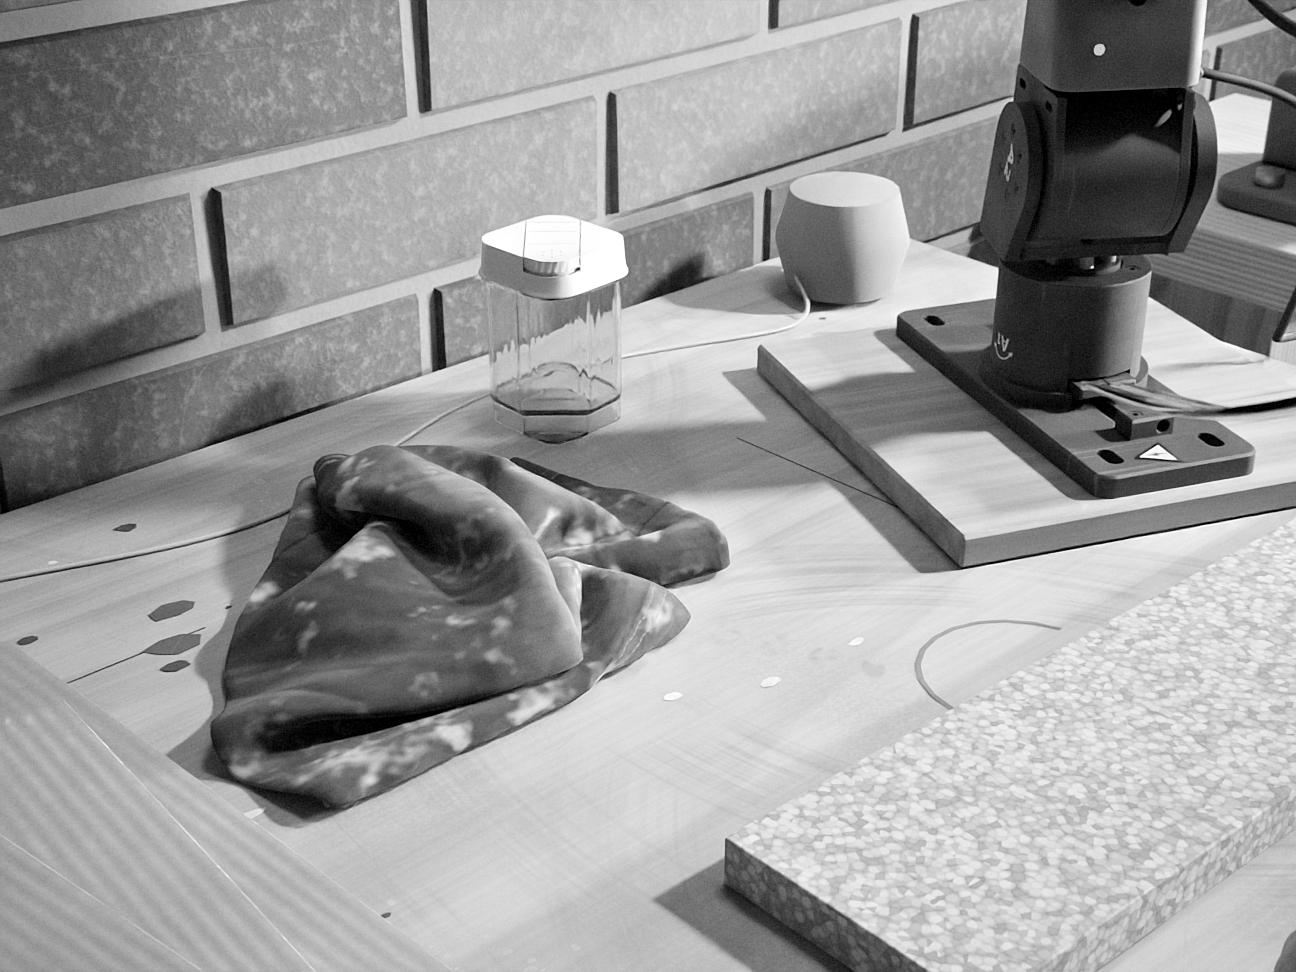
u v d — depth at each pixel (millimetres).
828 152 1132
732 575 792
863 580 789
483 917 607
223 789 665
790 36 1079
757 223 1112
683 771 674
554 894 616
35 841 618
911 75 1155
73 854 612
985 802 629
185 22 831
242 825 636
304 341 924
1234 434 850
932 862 602
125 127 828
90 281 841
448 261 966
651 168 1036
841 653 740
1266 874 628
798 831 615
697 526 791
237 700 699
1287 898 618
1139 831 617
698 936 599
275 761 673
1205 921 608
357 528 800
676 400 939
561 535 792
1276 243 1124
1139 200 817
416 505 756
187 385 890
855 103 1127
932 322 968
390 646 703
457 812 653
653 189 1042
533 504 785
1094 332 859
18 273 818
